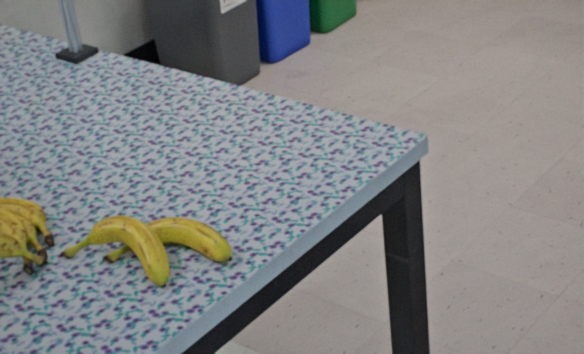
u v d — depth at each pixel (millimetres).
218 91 1918
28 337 1364
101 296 1424
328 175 1633
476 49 3983
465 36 4090
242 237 1512
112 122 1854
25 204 1579
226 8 3724
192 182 1655
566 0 4291
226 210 1576
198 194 1623
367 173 1628
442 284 2789
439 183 3211
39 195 1666
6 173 1736
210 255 1454
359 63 3977
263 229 1524
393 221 1760
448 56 3955
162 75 1999
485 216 3038
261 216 1553
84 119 1874
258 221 1543
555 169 3216
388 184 1651
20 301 1432
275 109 1837
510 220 3009
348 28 4262
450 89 3727
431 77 3821
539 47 3946
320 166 1659
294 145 1723
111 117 1871
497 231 2969
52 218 1604
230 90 1917
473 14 4261
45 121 1882
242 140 1754
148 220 1574
